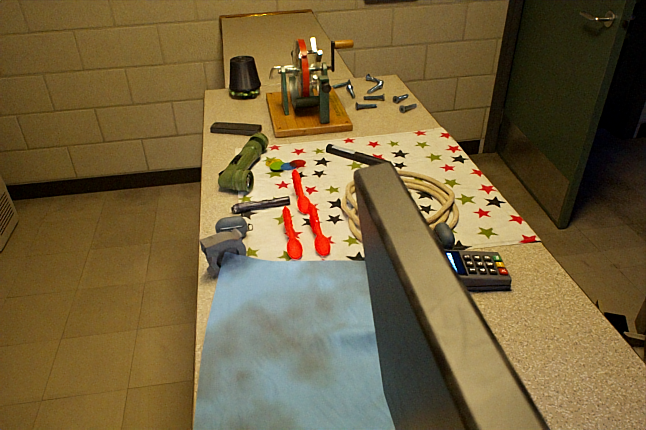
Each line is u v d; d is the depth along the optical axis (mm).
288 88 1781
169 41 2698
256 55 2093
